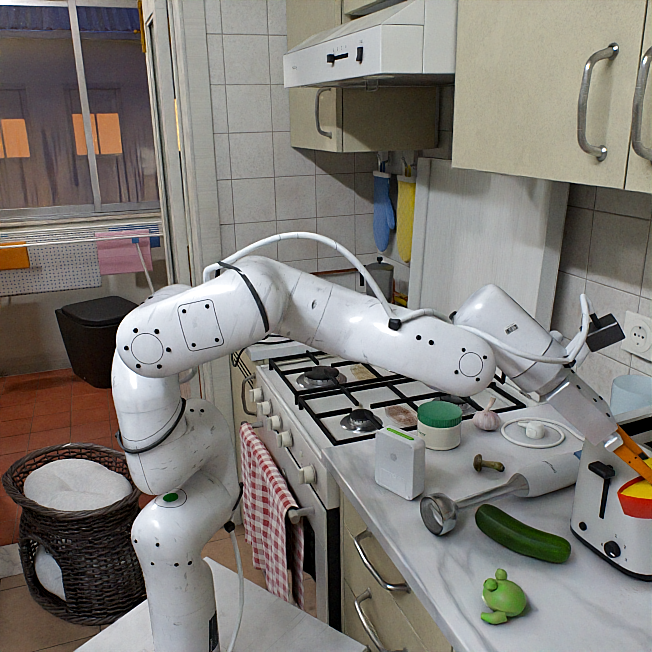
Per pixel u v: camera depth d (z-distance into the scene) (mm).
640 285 1245
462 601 890
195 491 888
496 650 808
